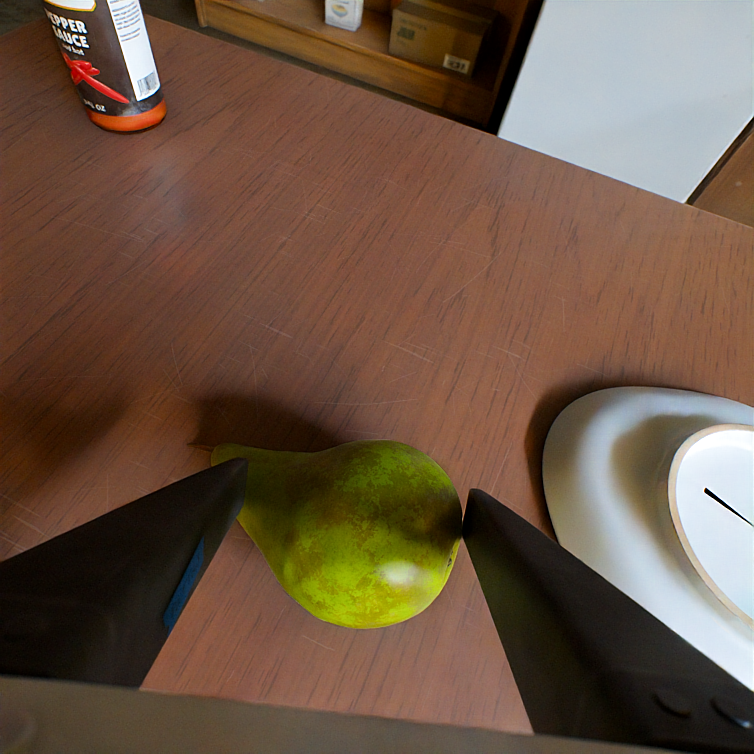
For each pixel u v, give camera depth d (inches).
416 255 10.64
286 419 8.23
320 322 9.38
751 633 6.17
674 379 9.65
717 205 53.25
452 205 11.68
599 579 4.09
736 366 10.02
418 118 13.51
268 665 6.34
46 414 7.79
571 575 4.09
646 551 6.87
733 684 2.92
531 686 3.64
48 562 3.17
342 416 8.38
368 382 8.80
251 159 11.74
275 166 11.70
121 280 9.37
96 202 10.40
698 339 10.30
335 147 12.36
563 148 51.59
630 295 10.76
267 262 10.04
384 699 6.29
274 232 10.52
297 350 8.98
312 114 13.03
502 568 4.63
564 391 9.19
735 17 38.55
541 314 10.15
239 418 8.14
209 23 72.79
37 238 9.69
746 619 6.18
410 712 6.25
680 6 39.35
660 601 6.58
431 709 6.29
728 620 6.30
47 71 12.70
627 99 45.72
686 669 3.00
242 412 8.20
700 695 2.79
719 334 10.45
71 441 7.60
